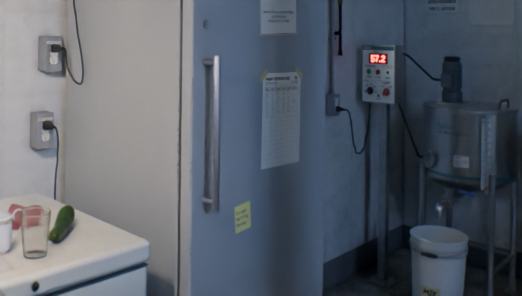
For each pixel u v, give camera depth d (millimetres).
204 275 1745
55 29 2274
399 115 4208
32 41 2204
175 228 1754
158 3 1848
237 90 1863
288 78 2047
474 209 3851
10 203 1943
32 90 2200
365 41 3888
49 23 2256
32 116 2171
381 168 3654
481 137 3196
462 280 3029
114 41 2011
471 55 3914
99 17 2082
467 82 3926
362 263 3818
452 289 2996
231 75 1845
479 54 3874
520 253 3619
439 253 3005
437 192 4045
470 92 3909
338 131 3639
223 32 1823
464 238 3134
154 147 1838
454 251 2996
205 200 1731
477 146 3217
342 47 3688
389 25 4125
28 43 2193
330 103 3514
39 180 2210
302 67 2107
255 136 1919
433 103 3571
